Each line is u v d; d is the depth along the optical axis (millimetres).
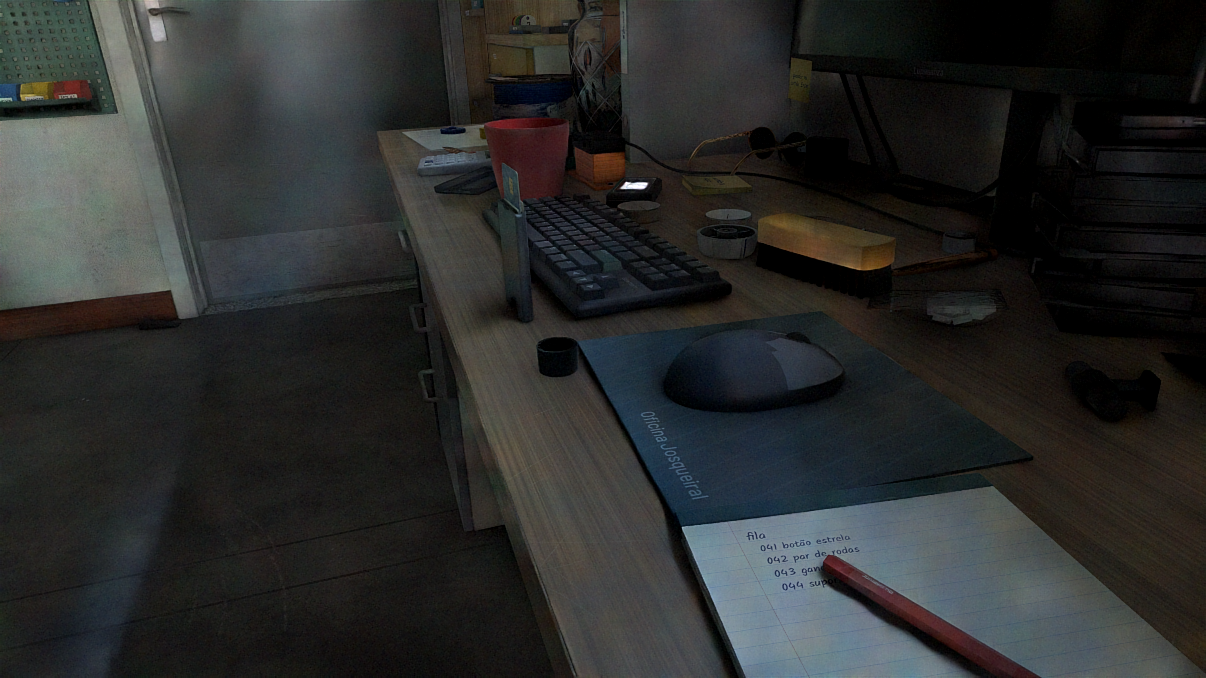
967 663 262
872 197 941
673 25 1161
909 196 910
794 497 353
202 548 1550
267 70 2695
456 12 2698
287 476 1788
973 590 295
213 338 2608
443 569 1465
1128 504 354
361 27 2735
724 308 607
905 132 1098
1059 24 620
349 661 1261
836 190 984
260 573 1473
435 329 1462
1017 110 808
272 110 2745
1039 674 257
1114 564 317
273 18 2644
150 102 2575
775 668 263
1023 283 636
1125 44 569
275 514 1650
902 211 872
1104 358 498
